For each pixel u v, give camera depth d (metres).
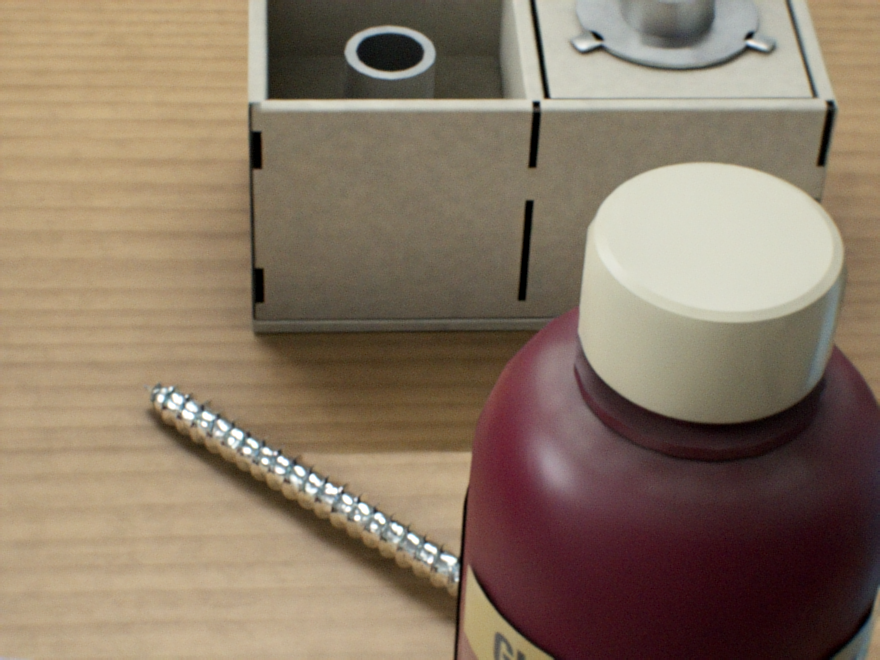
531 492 0.322
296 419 0.533
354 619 0.490
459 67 0.580
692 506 0.313
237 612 0.490
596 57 0.529
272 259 0.539
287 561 0.501
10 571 0.496
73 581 0.495
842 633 0.331
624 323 0.306
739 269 0.306
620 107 0.515
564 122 0.517
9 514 0.509
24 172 0.596
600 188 0.530
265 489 0.517
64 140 0.607
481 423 0.339
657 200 0.316
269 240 0.535
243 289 0.566
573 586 0.320
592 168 0.526
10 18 0.647
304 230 0.534
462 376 0.546
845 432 0.323
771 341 0.302
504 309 0.553
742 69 0.527
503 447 0.328
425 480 0.520
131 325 0.555
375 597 0.494
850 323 0.564
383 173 0.524
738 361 0.303
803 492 0.316
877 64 0.644
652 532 0.313
